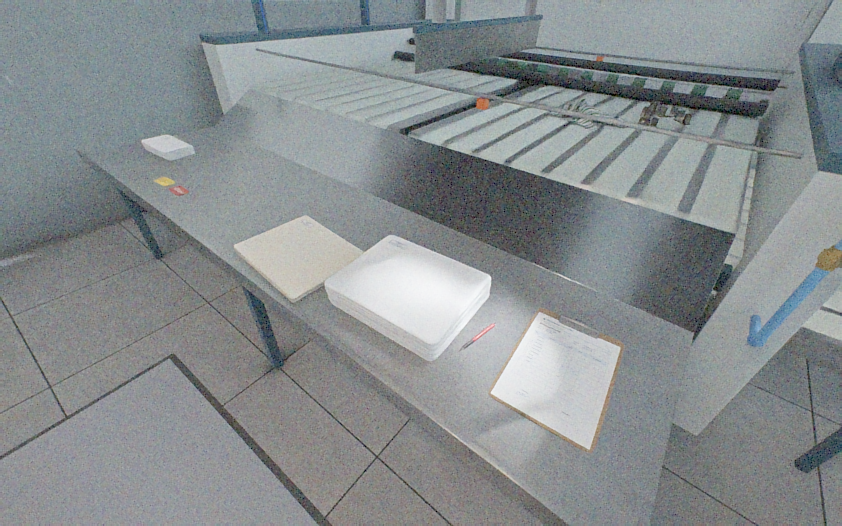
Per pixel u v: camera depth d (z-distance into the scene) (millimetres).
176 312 1787
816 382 1570
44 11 1880
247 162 1743
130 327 1706
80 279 1964
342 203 1444
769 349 1010
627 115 1910
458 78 2556
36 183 2078
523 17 2033
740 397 1497
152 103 2335
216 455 1251
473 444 666
